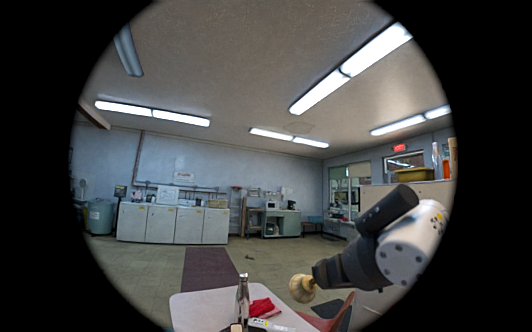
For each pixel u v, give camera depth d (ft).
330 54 5.959
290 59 6.422
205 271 8.895
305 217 20.739
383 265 0.573
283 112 10.798
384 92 7.749
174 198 14.814
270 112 10.912
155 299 5.655
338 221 18.243
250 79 7.815
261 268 9.972
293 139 14.980
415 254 0.463
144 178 15.024
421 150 12.107
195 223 13.540
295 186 20.881
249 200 18.458
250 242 15.535
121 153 14.542
